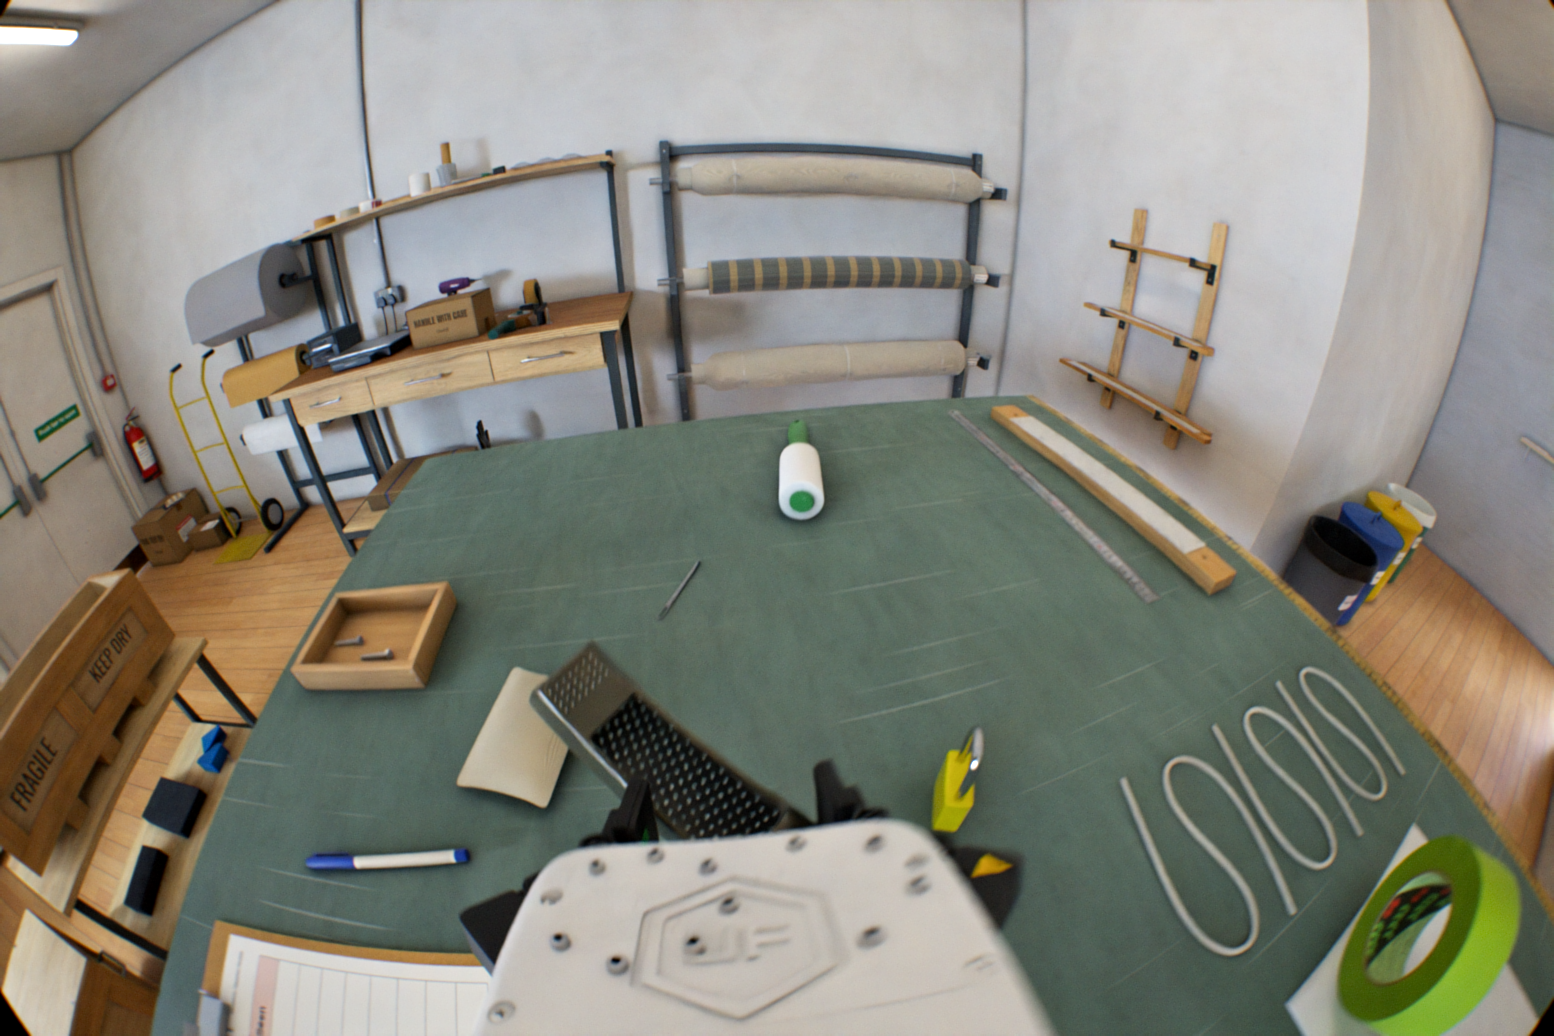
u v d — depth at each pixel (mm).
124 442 1571
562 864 97
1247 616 413
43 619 838
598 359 1756
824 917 79
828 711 376
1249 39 794
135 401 1607
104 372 1339
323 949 168
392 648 407
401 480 2033
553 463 740
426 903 222
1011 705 368
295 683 356
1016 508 610
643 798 159
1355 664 322
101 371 1319
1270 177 974
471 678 393
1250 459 1340
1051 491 641
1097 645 411
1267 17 683
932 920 74
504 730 322
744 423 842
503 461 754
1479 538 1239
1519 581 912
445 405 2337
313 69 1225
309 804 258
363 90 1392
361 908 204
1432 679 964
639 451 764
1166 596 455
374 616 442
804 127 2008
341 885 213
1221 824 243
